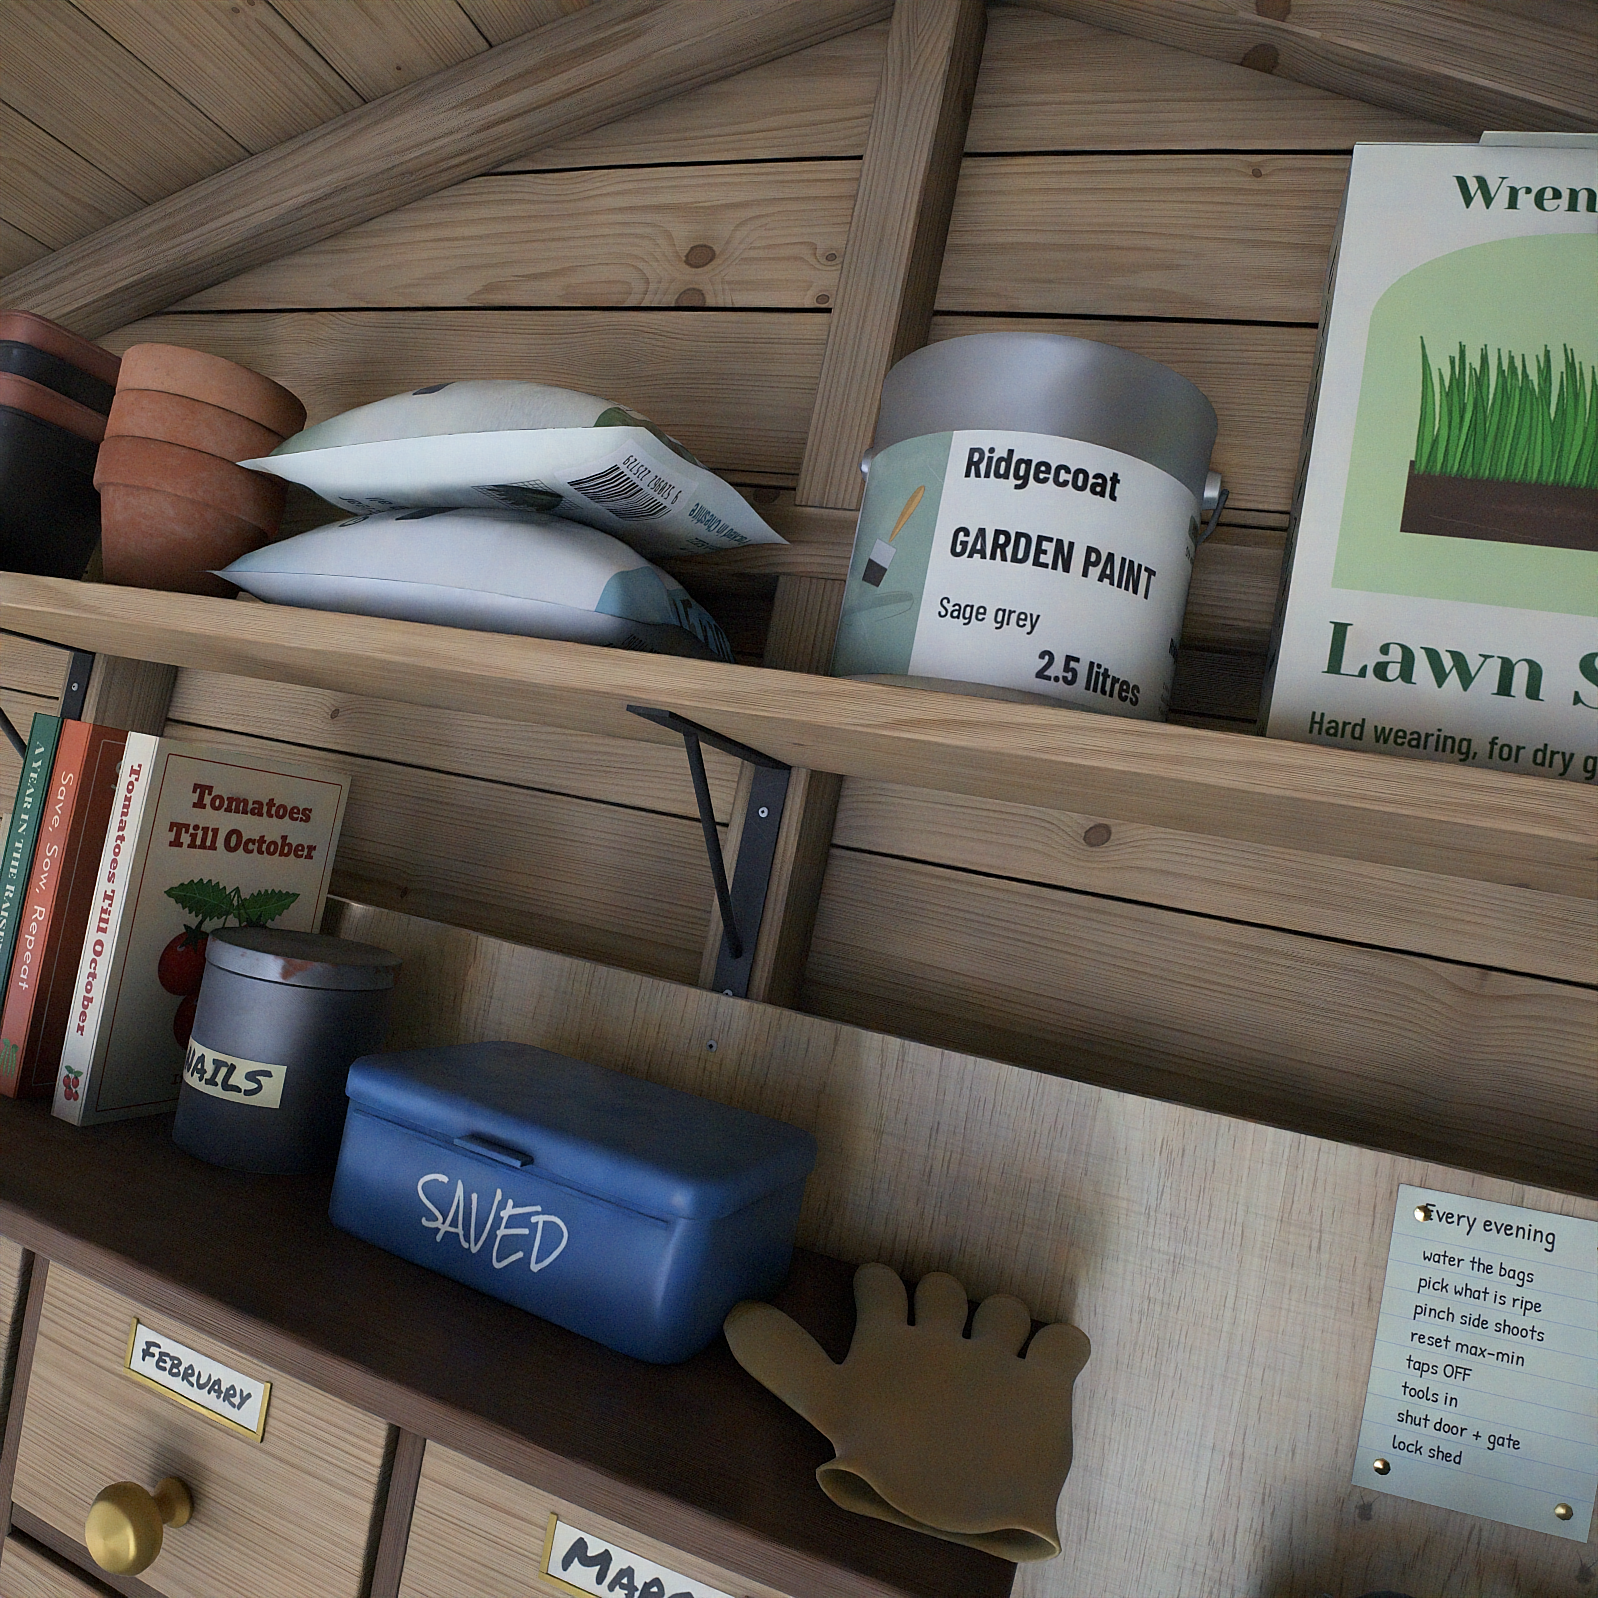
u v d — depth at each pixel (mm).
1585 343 419
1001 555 438
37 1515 436
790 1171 498
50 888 576
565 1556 359
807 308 756
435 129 825
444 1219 469
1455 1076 582
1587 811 345
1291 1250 525
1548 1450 479
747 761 657
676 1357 428
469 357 845
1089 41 712
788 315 760
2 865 591
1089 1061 644
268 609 530
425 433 536
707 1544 336
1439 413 434
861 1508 355
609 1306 434
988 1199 574
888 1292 508
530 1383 397
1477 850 417
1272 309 656
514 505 563
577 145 835
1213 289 669
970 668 437
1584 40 571
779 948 646
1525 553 419
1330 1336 515
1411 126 640
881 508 479
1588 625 409
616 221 815
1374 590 435
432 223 873
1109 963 646
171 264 907
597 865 760
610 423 490
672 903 739
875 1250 589
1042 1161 567
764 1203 481
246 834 628
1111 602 441
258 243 899
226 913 623
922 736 419
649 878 747
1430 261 441
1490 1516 483
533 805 782
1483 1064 578
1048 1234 562
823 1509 352
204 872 604
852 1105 602
